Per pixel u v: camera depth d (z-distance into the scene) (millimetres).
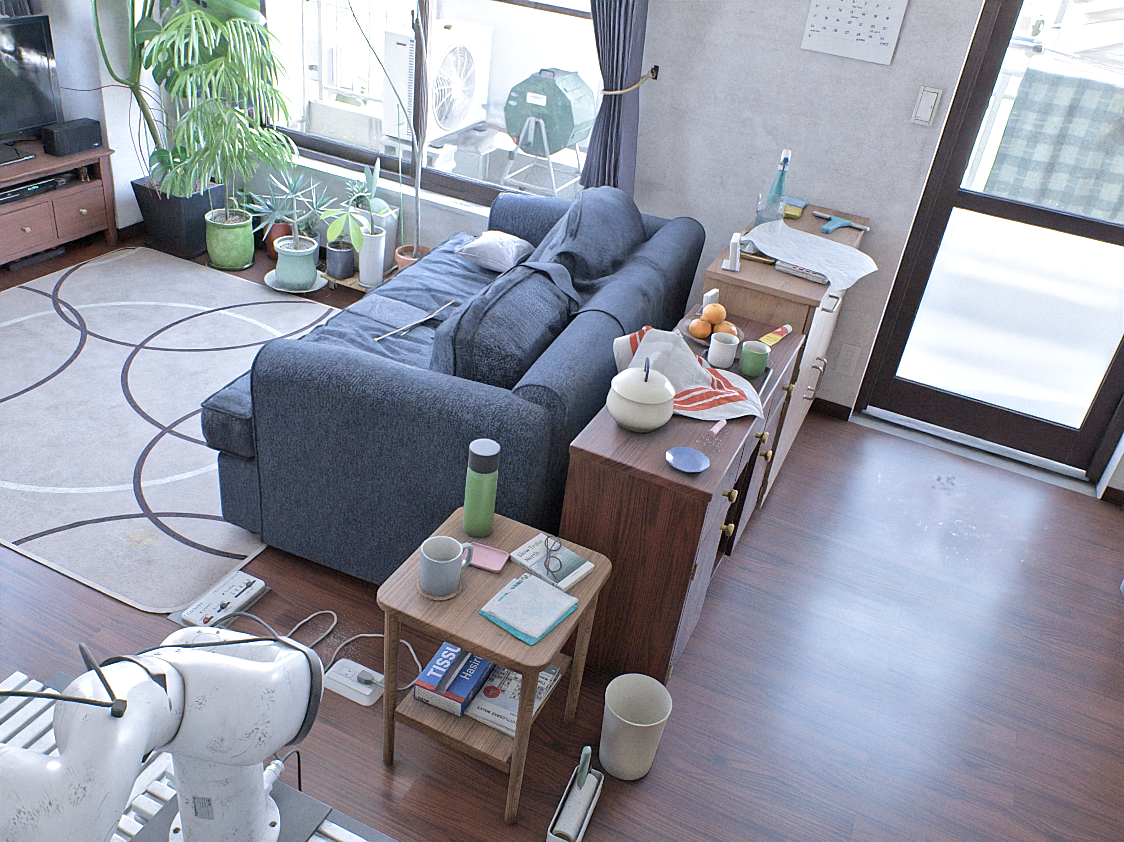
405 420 2269
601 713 2342
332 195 4324
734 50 3329
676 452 2064
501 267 3377
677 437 2140
